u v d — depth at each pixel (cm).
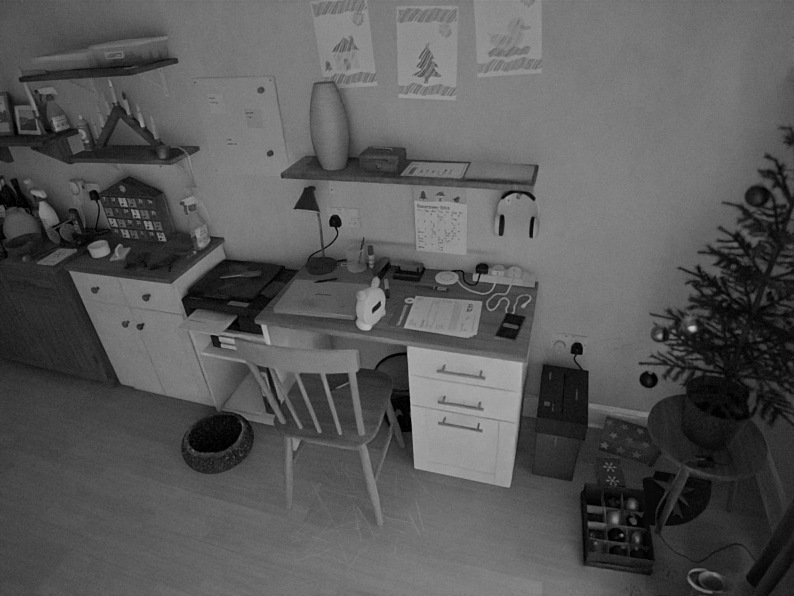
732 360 157.3
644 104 158.7
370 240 217.6
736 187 163.1
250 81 193.4
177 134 217.8
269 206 223.8
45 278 233.4
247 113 201.0
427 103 179.4
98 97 219.3
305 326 184.2
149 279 212.3
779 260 171.0
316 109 174.1
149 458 231.5
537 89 166.1
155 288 216.0
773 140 152.4
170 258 223.6
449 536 191.5
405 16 165.7
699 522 188.4
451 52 167.7
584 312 205.4
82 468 227.8
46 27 208.0
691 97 153.4
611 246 187.2
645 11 145.1
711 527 186.2
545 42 157.8
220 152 214.8
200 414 254.4
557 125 170.3
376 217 210.7
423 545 189.1
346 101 187.8
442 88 174.9
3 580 182.1
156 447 237.0
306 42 180.2
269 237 233.1
